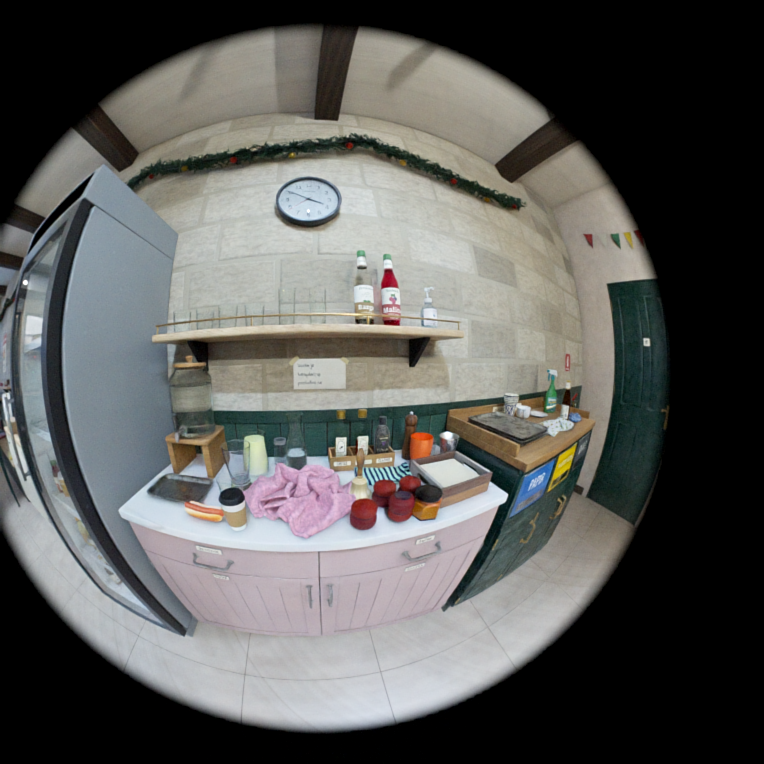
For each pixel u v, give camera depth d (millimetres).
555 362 1001
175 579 440
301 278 851
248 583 444
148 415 676
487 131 480
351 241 848
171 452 662
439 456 690
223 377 869
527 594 354
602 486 525
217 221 798
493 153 688
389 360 909
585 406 998
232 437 892
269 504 522
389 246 861
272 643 480
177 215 771
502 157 673
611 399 634
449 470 606
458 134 668
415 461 680
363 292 737
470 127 533
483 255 891
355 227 843
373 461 776
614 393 596
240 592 455
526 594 359
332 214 784
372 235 851
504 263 904
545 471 475
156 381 744
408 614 531
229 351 859
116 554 307
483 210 864
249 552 430
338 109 629
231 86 348
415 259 871
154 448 689
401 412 921
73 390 317
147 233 548
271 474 749
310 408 904
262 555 433
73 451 293
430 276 884
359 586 475
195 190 761
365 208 836
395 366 911
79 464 304
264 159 769
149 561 416
